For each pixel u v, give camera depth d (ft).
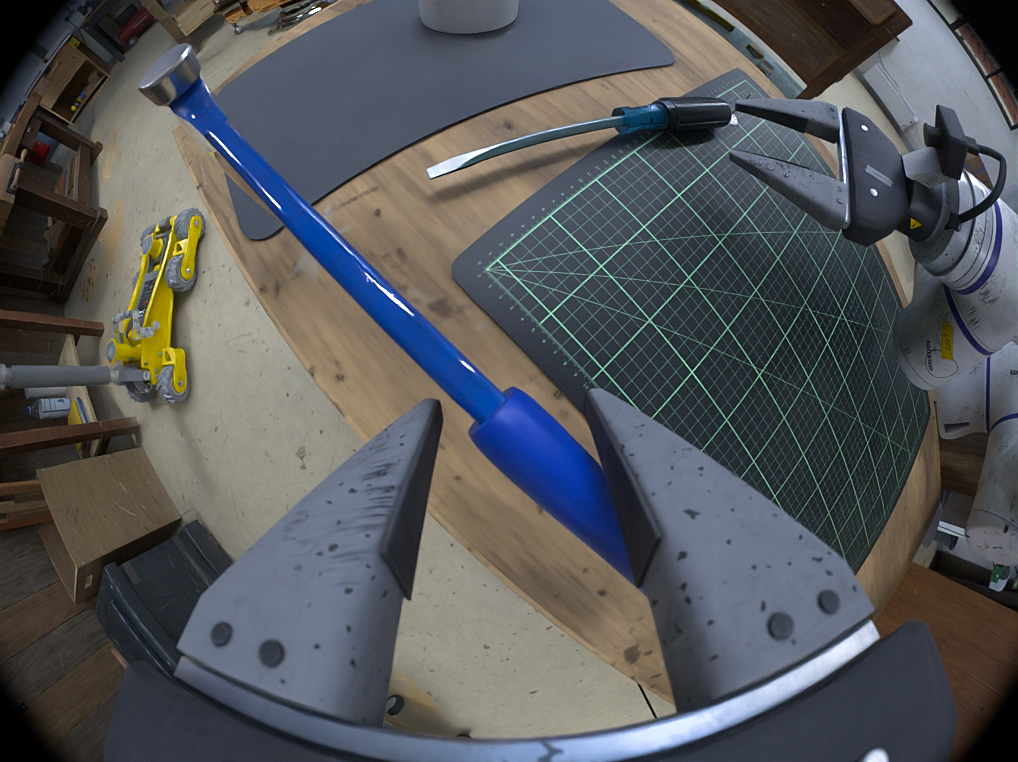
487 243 0.709
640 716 3.292
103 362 2.684
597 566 0.756
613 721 3.267
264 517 2.932
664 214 0.729
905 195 0.313
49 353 2.026
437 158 0.704
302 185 0.675
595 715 3.241
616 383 0.734
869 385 0.794
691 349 0.742
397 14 0.657
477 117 0.704
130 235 2.645
